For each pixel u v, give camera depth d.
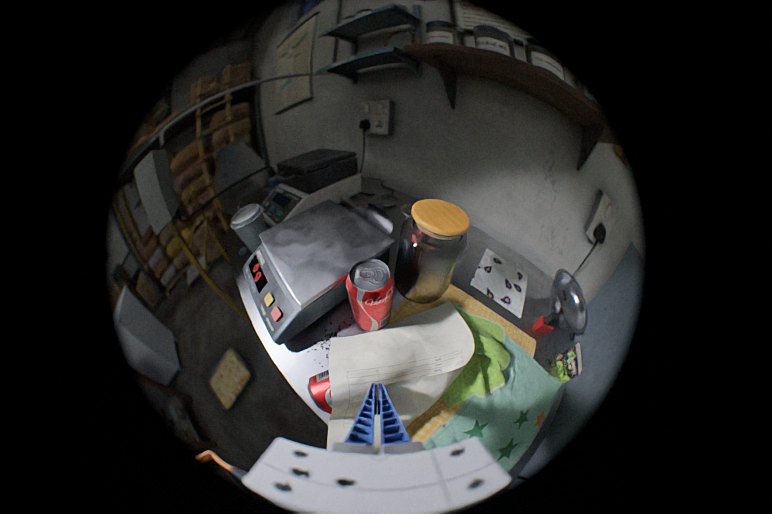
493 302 0.304
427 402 0.154
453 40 0.089
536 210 0.327
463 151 0.404
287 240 0.302
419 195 0.615
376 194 0.595
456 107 0.322
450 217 0.216
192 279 1.107
